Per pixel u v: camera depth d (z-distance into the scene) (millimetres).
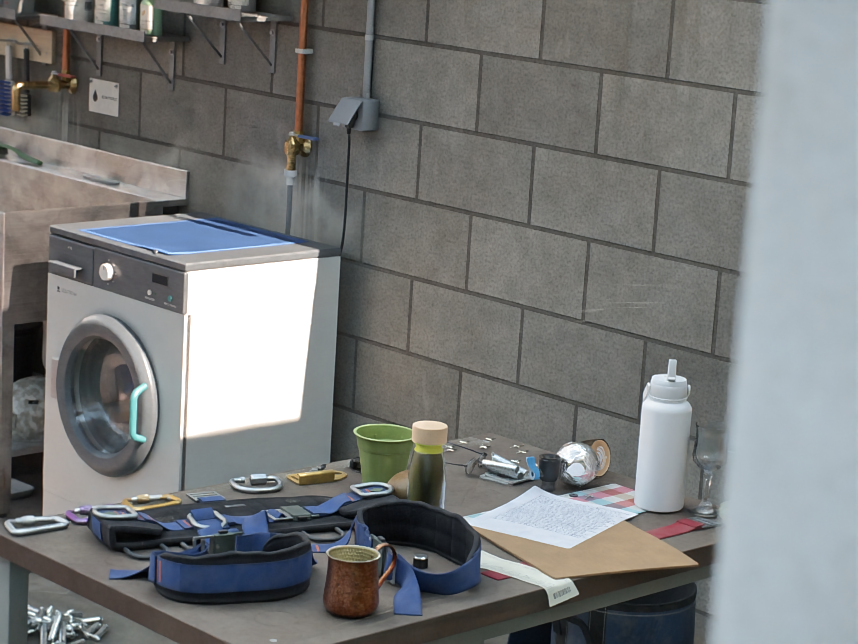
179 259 5495
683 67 4983
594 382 5279
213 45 6153
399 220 5723
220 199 6259
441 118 5571
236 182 6199
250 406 5681
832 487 754
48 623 5267
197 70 6277
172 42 6340
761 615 782
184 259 5499
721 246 4955
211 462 5628
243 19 5831
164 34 6318
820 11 738
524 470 4191
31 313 6068
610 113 5156
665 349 5106
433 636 3437
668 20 5001
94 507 3843
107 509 3710
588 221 5241
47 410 5968
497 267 5479
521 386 5459
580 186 5248
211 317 5536
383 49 5702
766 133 759
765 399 771
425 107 5609
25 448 6154
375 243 5799
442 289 5631
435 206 5619
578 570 3680
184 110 6339
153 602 3417
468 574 3532
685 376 5070
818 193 746
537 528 3890
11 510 6215
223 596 3423
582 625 4648
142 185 6503
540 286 5378
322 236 5952
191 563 3407
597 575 3684
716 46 4908
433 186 5617
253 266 5598
